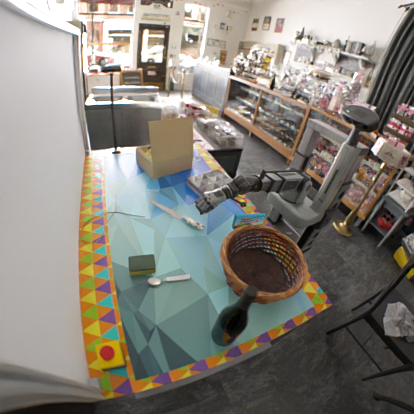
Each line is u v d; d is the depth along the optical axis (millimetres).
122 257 765
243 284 622
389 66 2863
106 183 1095
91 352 493
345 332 1348
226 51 6703
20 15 314
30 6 315
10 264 251
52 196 534
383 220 2169
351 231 2257
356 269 1859
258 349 1049
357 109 902
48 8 2484
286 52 5167
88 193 1013
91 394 336
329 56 4057
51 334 325
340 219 2464
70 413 559
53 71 552
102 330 551
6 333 194
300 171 1221
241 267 791
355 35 3321
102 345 476
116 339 541
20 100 326
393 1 2650
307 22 4229
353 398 970
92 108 1998
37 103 429
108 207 958
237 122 4808
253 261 820
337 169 1078
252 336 609
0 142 256
